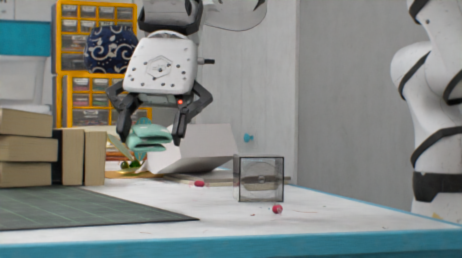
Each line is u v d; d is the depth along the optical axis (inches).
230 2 55.67
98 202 59.10
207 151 75.48
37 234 45.68
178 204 59.66
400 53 71.36
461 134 67.47
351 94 113.86
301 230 48.31
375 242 47.72
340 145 116.84
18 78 128.94
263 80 145.07
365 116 110.20
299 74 129.80
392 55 103.85
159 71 53.36
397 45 102.75
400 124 102.04
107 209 55.40
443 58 66.25
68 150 70.16
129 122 53.20
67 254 42.87
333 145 118.86
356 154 112.48
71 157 70.32
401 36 101.89
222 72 165.25
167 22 55.02
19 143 67.49
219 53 166.98
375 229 49.06
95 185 71.78
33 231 46.70
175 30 54.87
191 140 74.80
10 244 42.45
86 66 122.40
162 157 75.14
